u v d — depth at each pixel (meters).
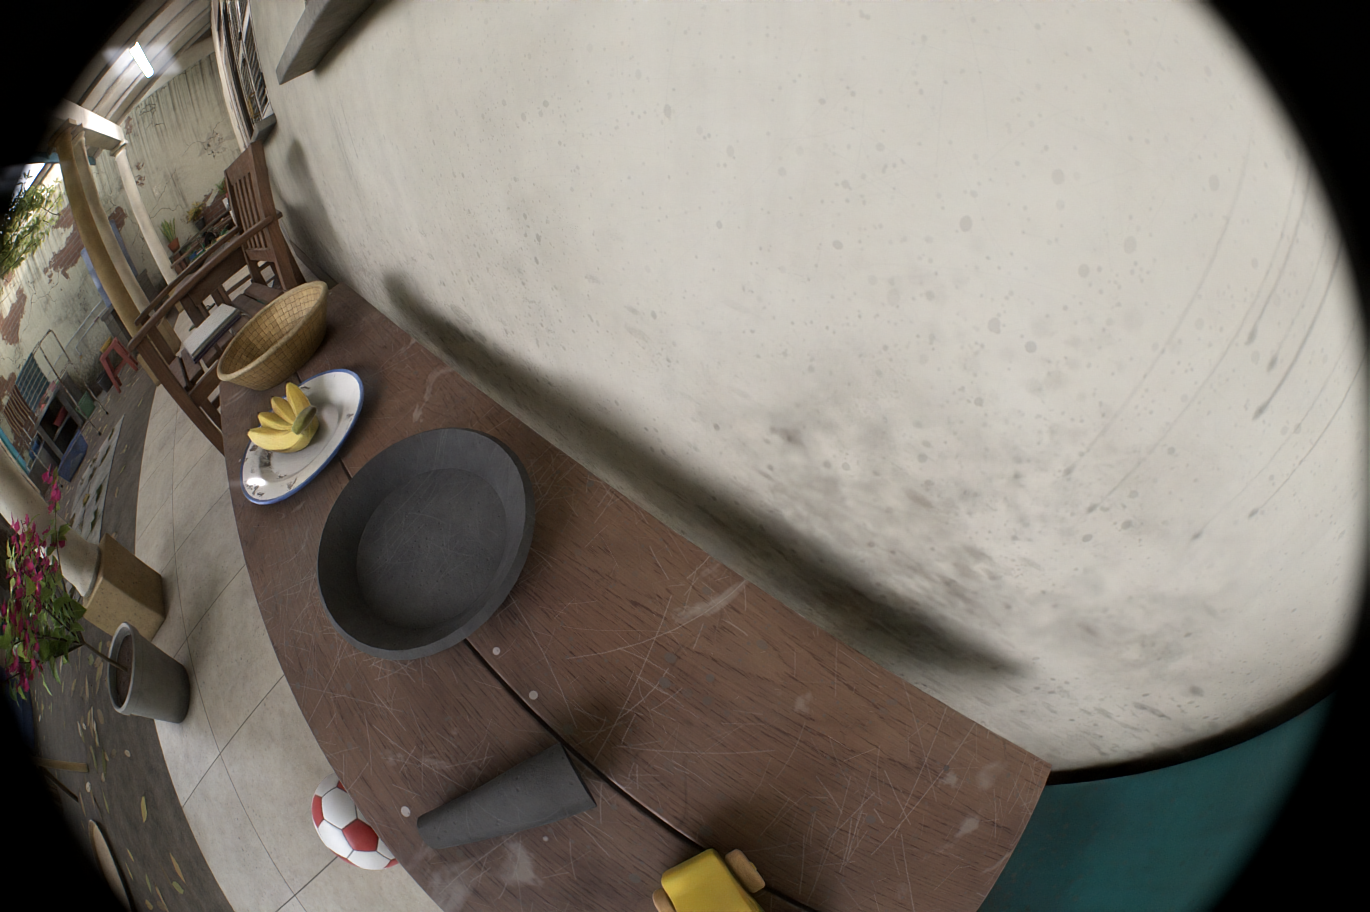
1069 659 0.240
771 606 0.304
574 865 0.194
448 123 0.307
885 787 0.214
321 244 1.180
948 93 0.108
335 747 0.226
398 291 0.783
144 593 0.582
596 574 0.325
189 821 0.290
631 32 0.163
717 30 0.142
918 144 0.133
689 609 0.306
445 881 0.174
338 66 0.328
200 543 0.812
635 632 0.296
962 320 0.176
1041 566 0.222
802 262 0.218
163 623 0.627
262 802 0.426
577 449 0.651
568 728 0.254
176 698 0.466
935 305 0.182
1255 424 0.064
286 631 0.282
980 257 0.149
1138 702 0.190
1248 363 0.060
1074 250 0.114
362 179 0.531
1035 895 0.185
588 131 0.236
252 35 0.428
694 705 0.263
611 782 0.242
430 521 0.330
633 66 0.181
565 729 0.254
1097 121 0.070
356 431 0.430
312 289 0.568
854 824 0.201
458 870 0.182
